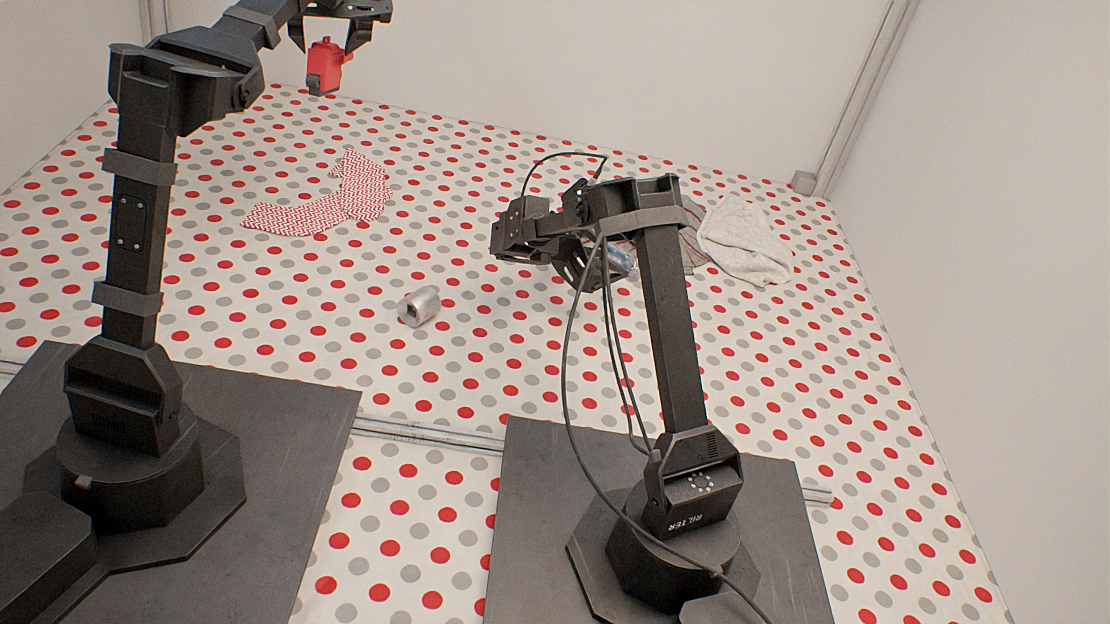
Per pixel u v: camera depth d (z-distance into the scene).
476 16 1.578
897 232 1.428
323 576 0.848
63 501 0.767
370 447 0.991
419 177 1.498
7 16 1.167
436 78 1.656
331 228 1.322
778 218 1.644
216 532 0.834
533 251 1.100
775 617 0.885
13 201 1.219
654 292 0.811
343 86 1.673
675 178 0.853
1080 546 0.894
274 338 1.103
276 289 1.181
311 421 0.970
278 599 0.791
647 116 1.692
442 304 1.228
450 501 0.952
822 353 1.319
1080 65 1.030
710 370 1.231
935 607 0.970
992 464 1.065
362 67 1.647
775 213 1.658
